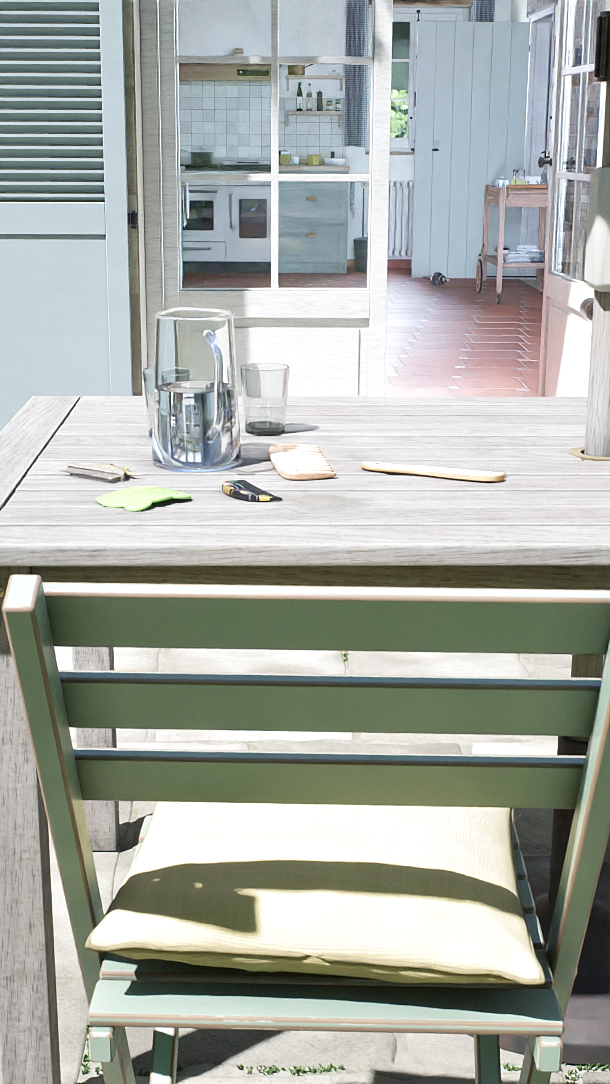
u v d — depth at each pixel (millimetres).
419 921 1141
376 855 1196
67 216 4475
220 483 1676
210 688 1039
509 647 1001
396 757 1097
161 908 1156
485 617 981
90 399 2203
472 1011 1152
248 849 1204
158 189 4713
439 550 1433
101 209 4472
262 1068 1806
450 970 1120
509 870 1243
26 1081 1636
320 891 1160
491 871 1216
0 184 4443
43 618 967
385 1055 1827
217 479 1696
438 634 994
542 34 11461
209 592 976
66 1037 1858
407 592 974
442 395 6537
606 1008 1844
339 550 1430
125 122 4413
